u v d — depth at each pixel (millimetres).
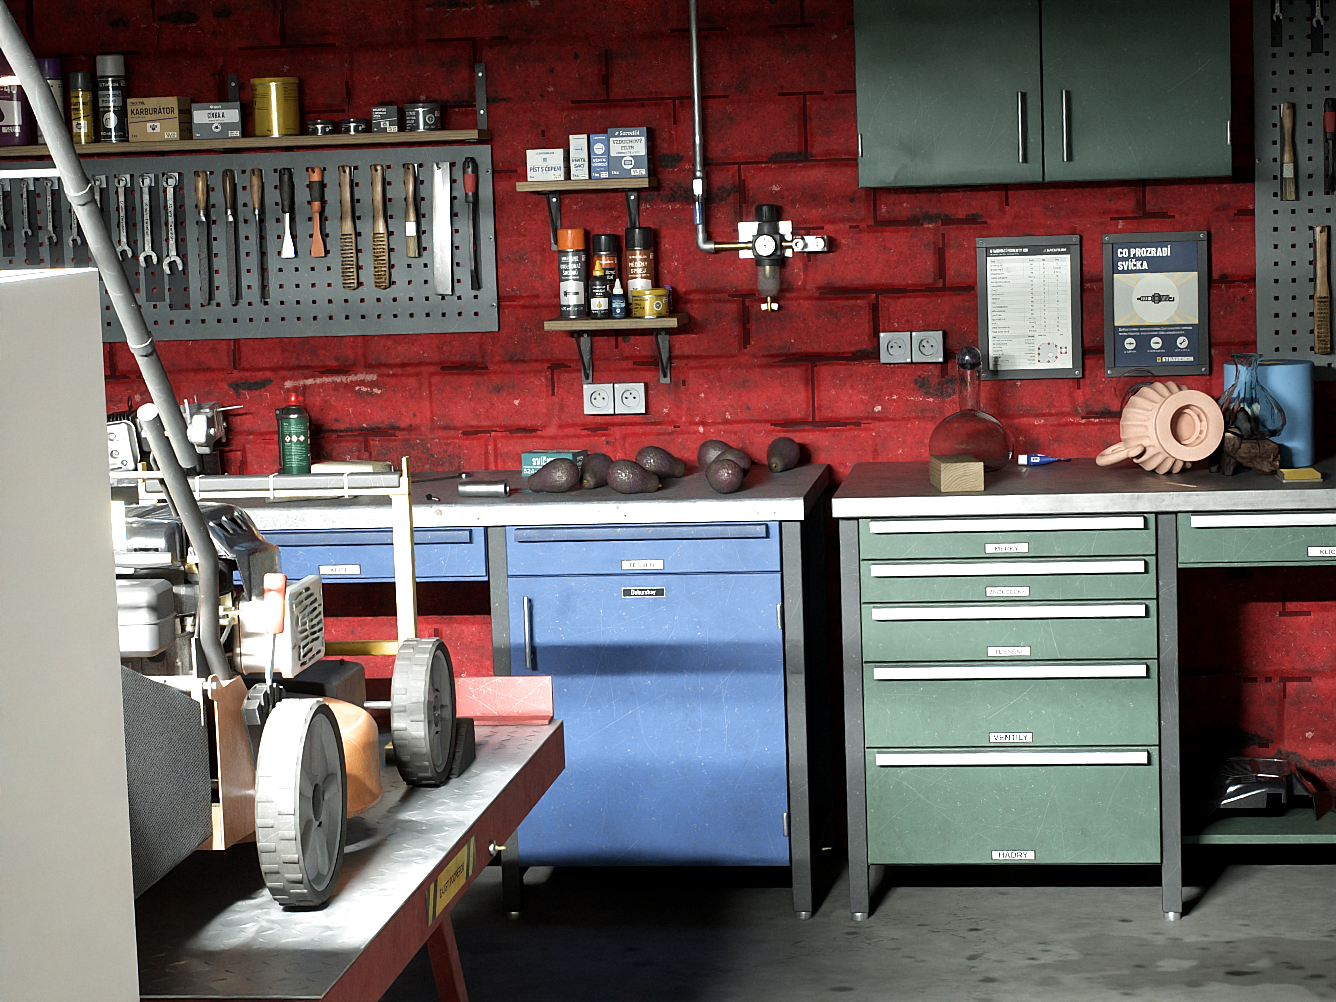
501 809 4028
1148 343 6696
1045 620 6128
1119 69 6384
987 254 6720
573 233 6748
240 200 6920
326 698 3946
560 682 6286
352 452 6983
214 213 6932
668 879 6699
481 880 6751
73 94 6844
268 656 3485
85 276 2250
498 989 5853
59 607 2177
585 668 6275
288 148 6929
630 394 6838
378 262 6856
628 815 6301
